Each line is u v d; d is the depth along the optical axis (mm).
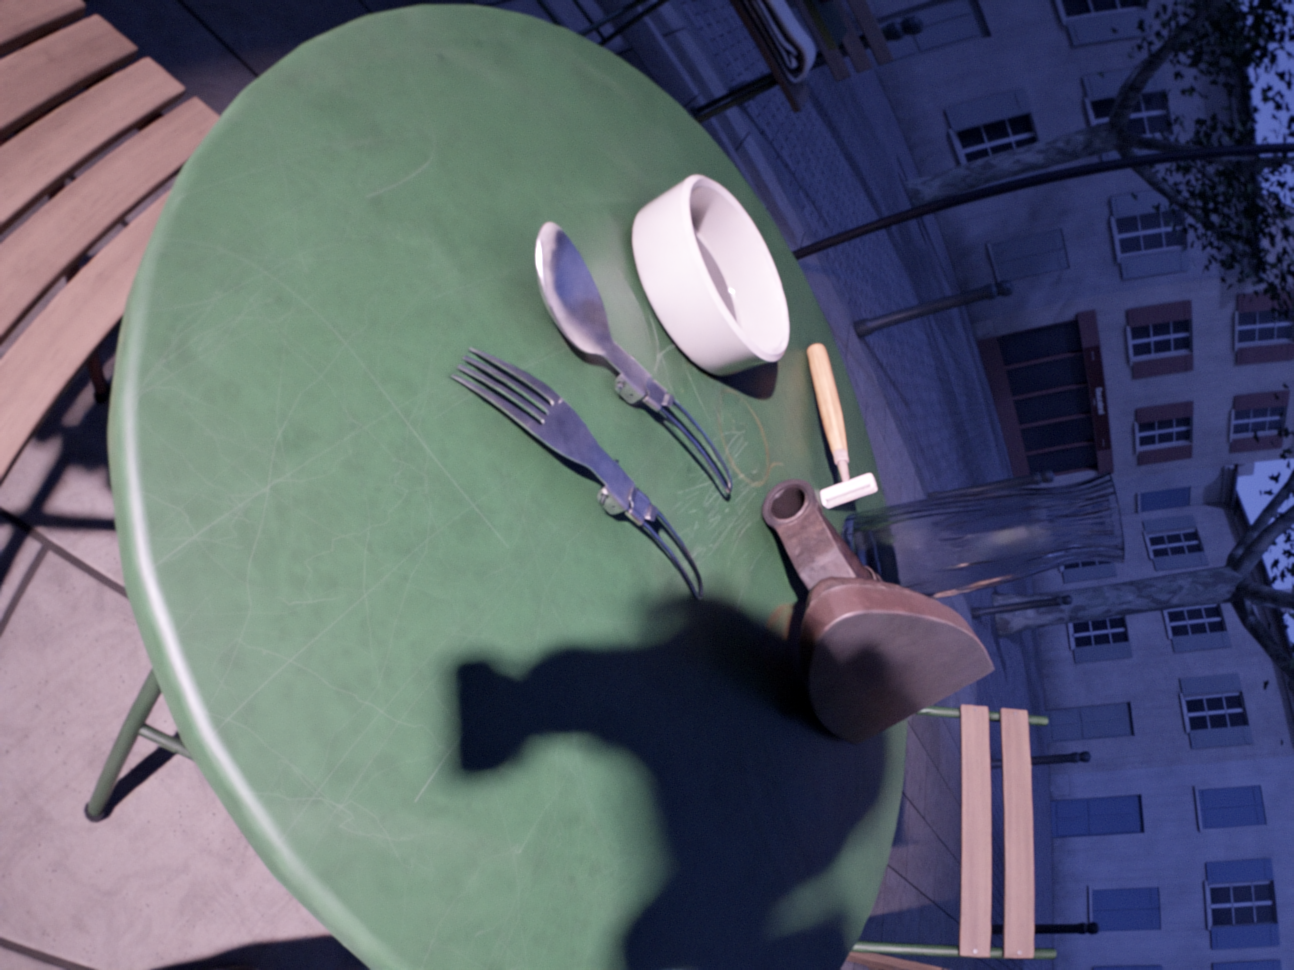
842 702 352
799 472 398
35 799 377
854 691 344
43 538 375
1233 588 6157
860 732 405
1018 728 993
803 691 371
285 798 117
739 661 308
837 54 1391
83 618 428
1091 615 6963
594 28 875
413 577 151
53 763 399
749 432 337
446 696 160
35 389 151
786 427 385
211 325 92
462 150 150
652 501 251
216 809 573
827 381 422
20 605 358
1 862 335
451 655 162
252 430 107
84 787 430
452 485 162
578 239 209
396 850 143
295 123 94
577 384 211
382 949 136
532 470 191
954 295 2898
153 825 501
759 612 331
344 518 132
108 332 182
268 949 612
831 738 406
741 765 302
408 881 145
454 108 142
